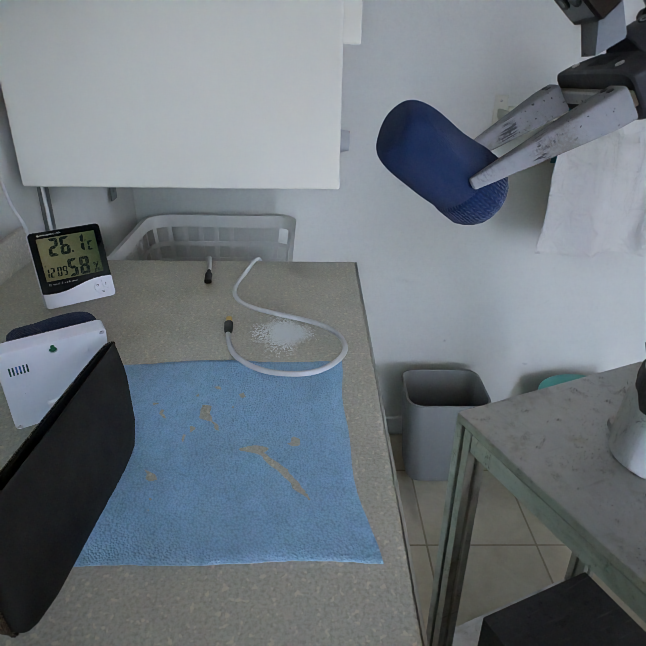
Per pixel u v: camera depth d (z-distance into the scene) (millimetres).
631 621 1111
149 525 468
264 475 523
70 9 862
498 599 1440
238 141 951
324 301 866
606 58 394
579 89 415
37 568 376
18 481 365
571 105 450
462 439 945
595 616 1120
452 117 1568
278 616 398
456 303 1819
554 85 440
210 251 1730
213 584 420
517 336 1875
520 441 869
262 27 876
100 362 484
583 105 357
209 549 447
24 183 976
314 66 902
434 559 1547
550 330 1867
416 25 1466
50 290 816
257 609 403
